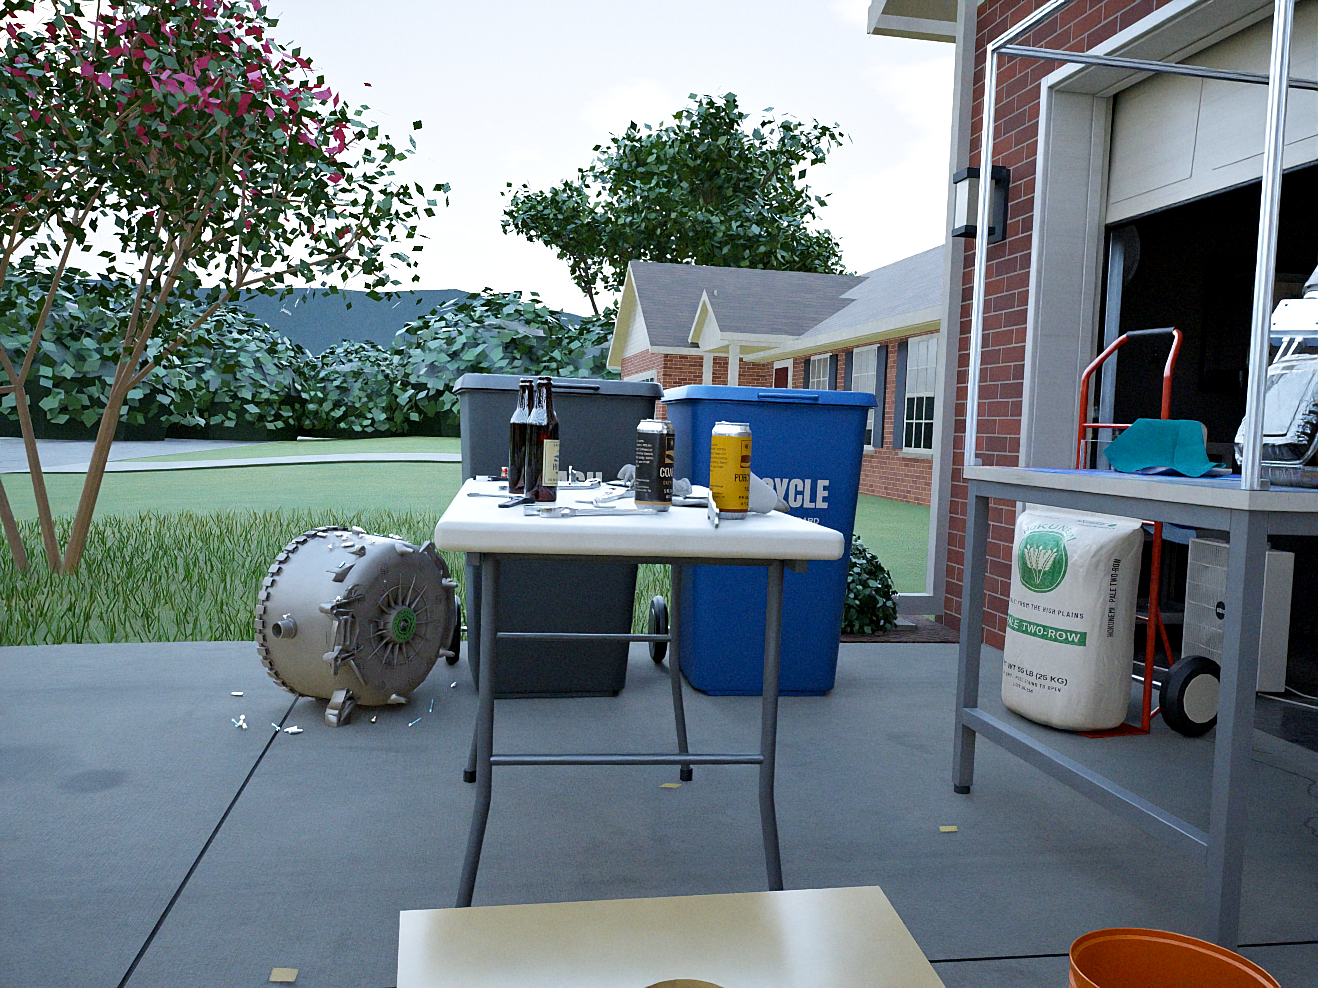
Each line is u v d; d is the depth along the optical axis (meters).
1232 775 1.815
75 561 6.259
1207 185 3.844
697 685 3.683
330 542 3.292
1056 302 4.434
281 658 3.211
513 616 3.494
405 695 3.356
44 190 5.794
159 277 6.142
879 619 4.875
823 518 3.646
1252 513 1.789
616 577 3.554
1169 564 5.214
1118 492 2.118
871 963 1.289
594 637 2.729
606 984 1.218
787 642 3.682
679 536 1.623
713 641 3.645
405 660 3.321
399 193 6.538
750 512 1.978
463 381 3.392
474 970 1.223
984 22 5.000
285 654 3.195
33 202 5.902
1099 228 4.440
